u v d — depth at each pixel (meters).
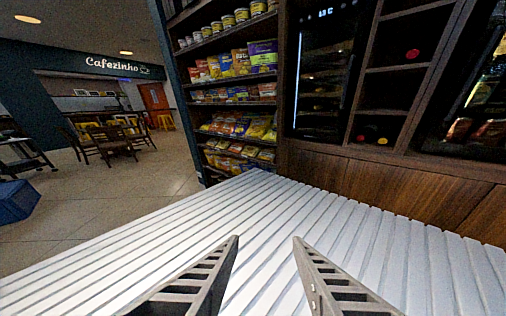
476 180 0.497
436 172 0.556
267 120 1.113
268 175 0.801
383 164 0.637
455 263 0.359
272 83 0.854
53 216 1.555
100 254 0.405
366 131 0.730
